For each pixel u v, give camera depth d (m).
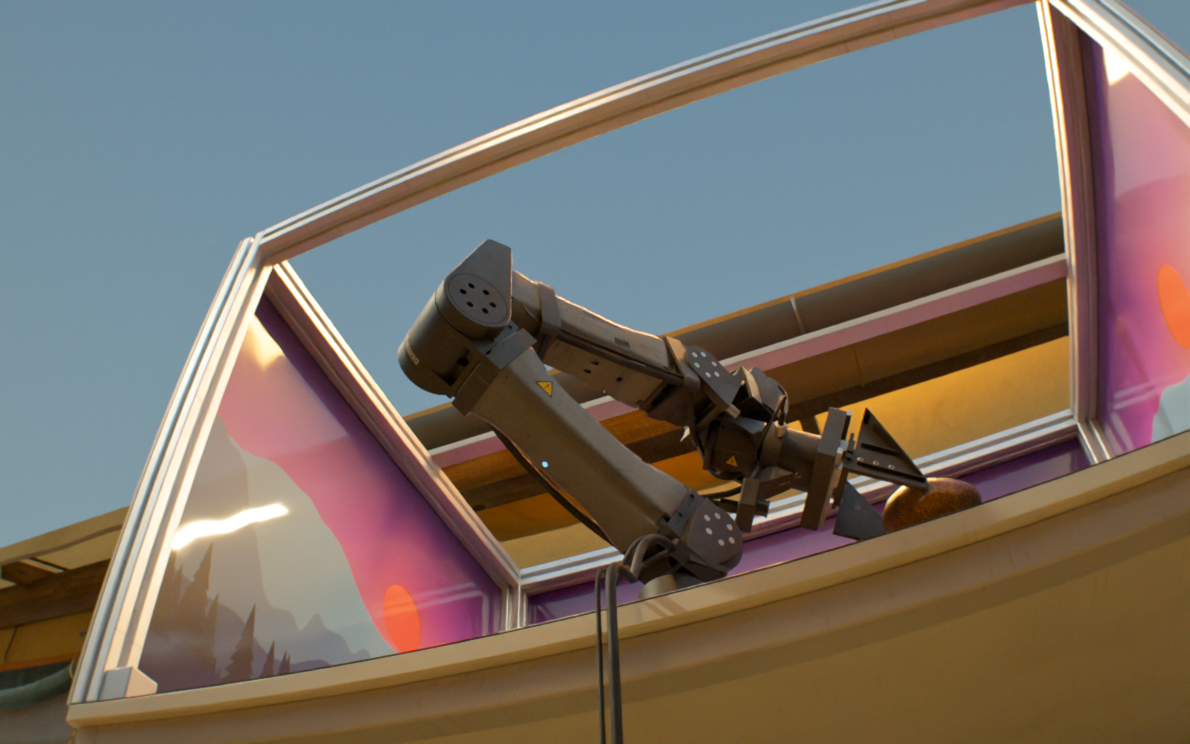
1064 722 0.724
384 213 1.181
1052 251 1.722
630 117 1.098
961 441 3.206
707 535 0.707
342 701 0.613
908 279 1.792
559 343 0.812
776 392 0.939
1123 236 1.098
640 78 1.097
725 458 0.873
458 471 2.300
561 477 0.732
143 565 0.819
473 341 0.714
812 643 0.523
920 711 0.670
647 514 0.709
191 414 0.969
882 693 0.641
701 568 0.682
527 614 1.743
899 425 2.934
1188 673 0.689
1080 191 1.175
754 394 0.898
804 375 1.926
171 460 0.912
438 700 0.585
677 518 0.718
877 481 1.608
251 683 0.643
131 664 0.756
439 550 1.562
